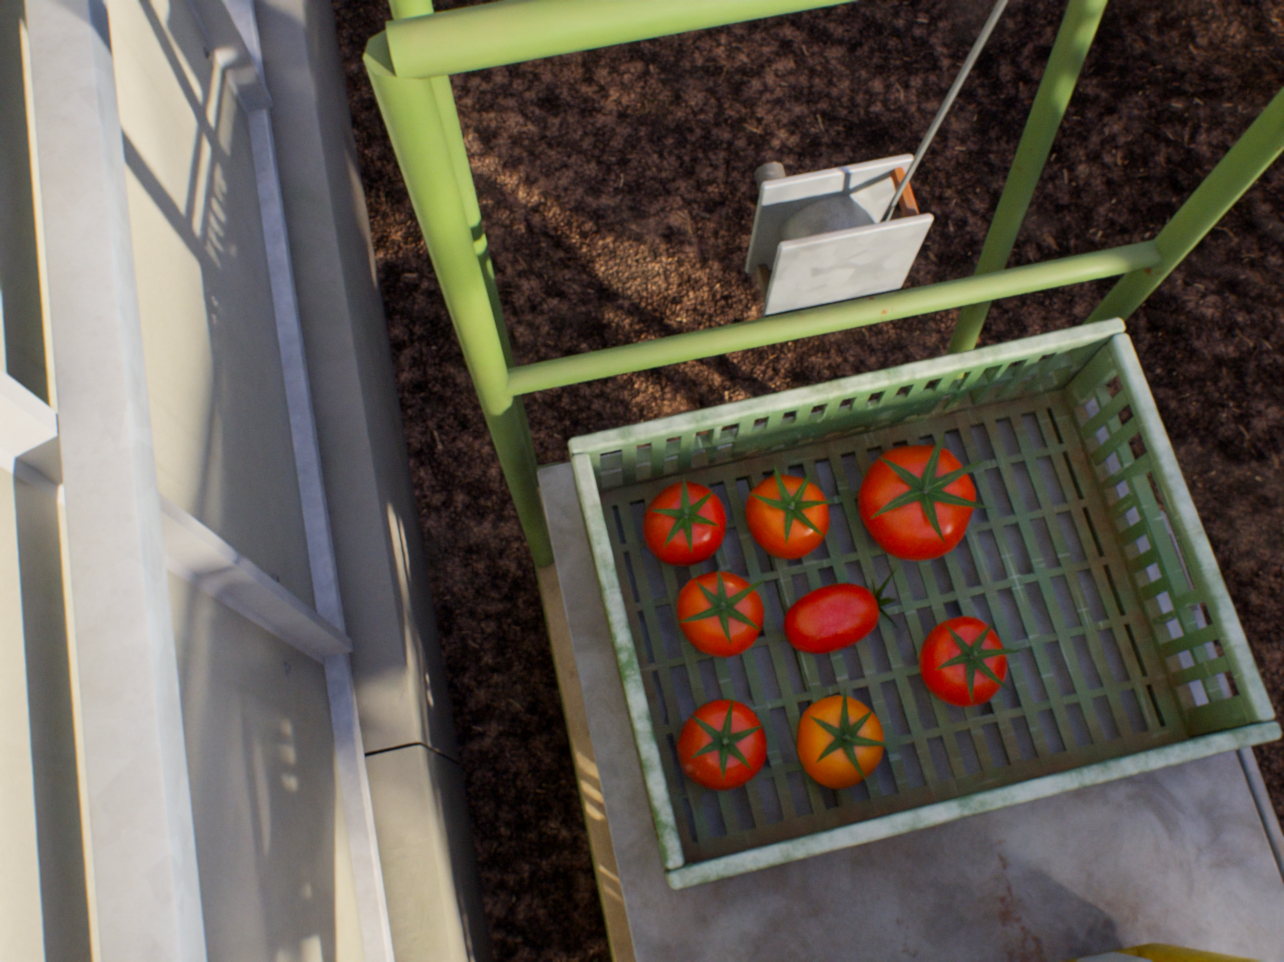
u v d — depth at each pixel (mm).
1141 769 753
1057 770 855
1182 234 819
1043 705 869
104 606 552
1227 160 750
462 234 611
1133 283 895
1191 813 860
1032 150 1022
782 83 1763
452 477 1581
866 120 1747
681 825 843
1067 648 881
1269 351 1546
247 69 1308
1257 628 1479
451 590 1534
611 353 825
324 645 1138
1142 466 840
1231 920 839
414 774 1178
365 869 1128
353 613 1225
